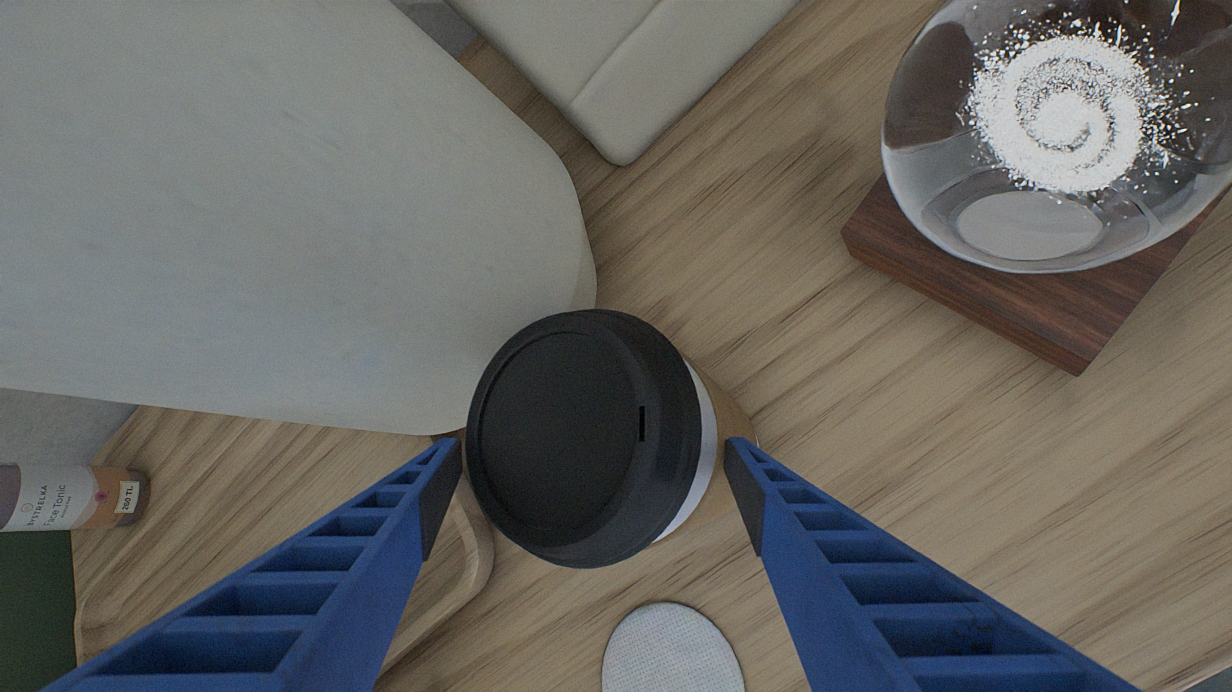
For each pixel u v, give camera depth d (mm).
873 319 222
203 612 87
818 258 237
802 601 104
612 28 229
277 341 151
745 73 271
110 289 120
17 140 98
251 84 123
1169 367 180
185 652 81
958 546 195
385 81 153
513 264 197
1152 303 185
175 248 122
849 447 216
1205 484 171
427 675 279
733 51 267
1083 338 171
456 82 184
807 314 234
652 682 227
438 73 175
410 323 174
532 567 266
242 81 121
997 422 197
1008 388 198
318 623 82
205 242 125
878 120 238
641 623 235
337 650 85
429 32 381
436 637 281
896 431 210
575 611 252
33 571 457
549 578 261
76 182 106
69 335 123
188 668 82
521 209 198
